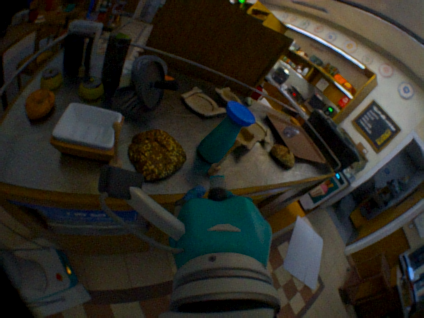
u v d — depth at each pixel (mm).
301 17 3021
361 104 2143
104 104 277
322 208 2545
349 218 3097
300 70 3091
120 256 693
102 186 66
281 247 1508
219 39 564
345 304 1201
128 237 373
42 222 155
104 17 1942
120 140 257
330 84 2577
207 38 542
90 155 184
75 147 156
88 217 236
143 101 286
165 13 395
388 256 1400
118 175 71
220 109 538
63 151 155
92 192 169
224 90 639
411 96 1407
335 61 2469
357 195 4144
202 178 323
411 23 626
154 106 345
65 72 230
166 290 707
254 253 80
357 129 2201
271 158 553
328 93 2613
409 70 1343
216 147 343
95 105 258
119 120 228
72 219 214
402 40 1021
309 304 1073
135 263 725
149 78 301
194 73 653
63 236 219
